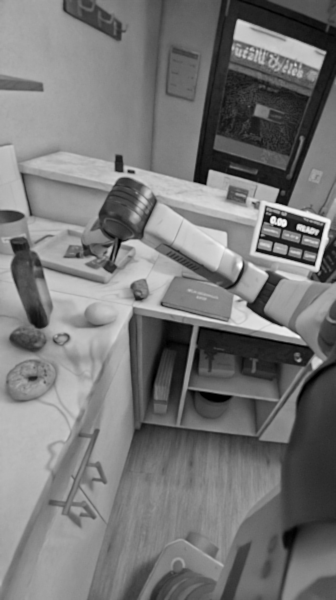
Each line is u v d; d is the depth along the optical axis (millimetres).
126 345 784
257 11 1658
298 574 86
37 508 352
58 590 504
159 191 911
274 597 91
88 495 641
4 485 350
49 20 752
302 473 92
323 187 2482
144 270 855
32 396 445
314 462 89
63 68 893
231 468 1280
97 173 899
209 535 1048
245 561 150
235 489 1211
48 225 913
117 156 925
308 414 113
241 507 1159
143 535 988
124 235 381
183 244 402
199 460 1269
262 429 1306
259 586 110
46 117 882
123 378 821
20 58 693
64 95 945
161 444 1278
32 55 733
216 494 1174
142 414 1201
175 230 394
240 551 174
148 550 957
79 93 1036
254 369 1133
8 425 411
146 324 886
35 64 757
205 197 991
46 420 436
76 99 1027
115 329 634
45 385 462
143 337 876
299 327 262
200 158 2307
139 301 734
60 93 919
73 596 614
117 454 922
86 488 617
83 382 508
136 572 898
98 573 865
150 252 951
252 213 988
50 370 484
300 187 2483
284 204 2595
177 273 893
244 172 2400
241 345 843
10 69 672
